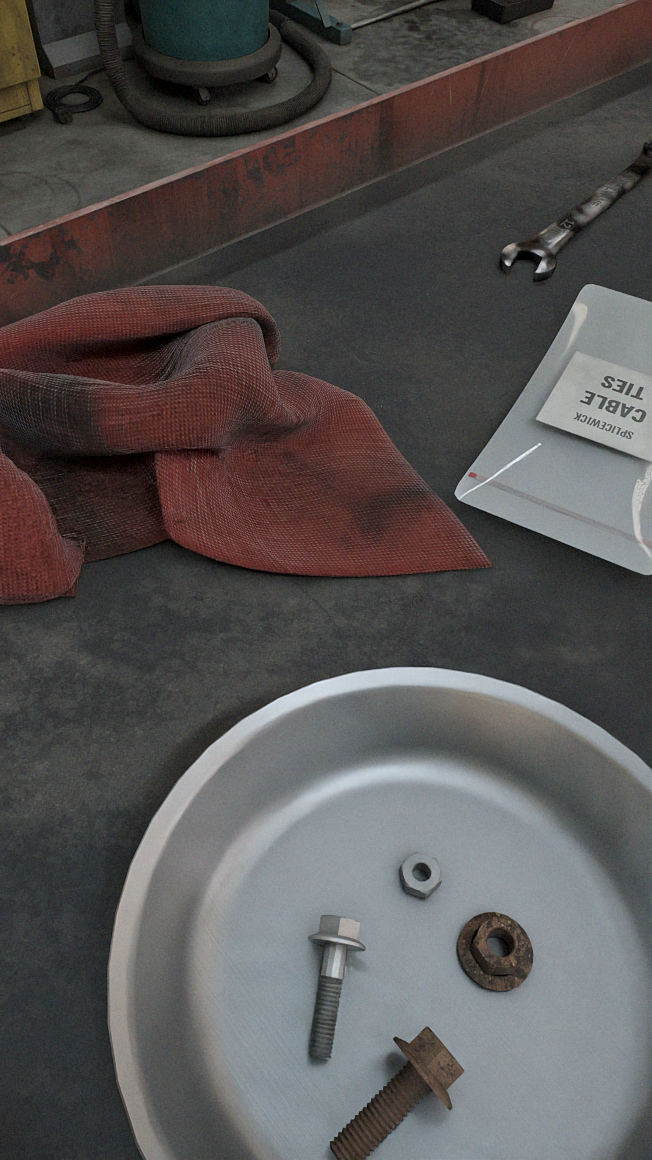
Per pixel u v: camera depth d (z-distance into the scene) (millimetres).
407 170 502
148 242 421
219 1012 222
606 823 243
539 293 434
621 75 581
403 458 360
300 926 235
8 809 267
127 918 209
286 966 229
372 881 243
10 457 340
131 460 342
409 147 497
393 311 422
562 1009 225
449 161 509
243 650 304
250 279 435
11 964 241
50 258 392
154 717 287
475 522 342
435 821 254
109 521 334
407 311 423
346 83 2373
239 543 322
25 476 312
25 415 318
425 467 360
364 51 2494
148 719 287
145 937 211
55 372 350
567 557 333
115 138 2164
